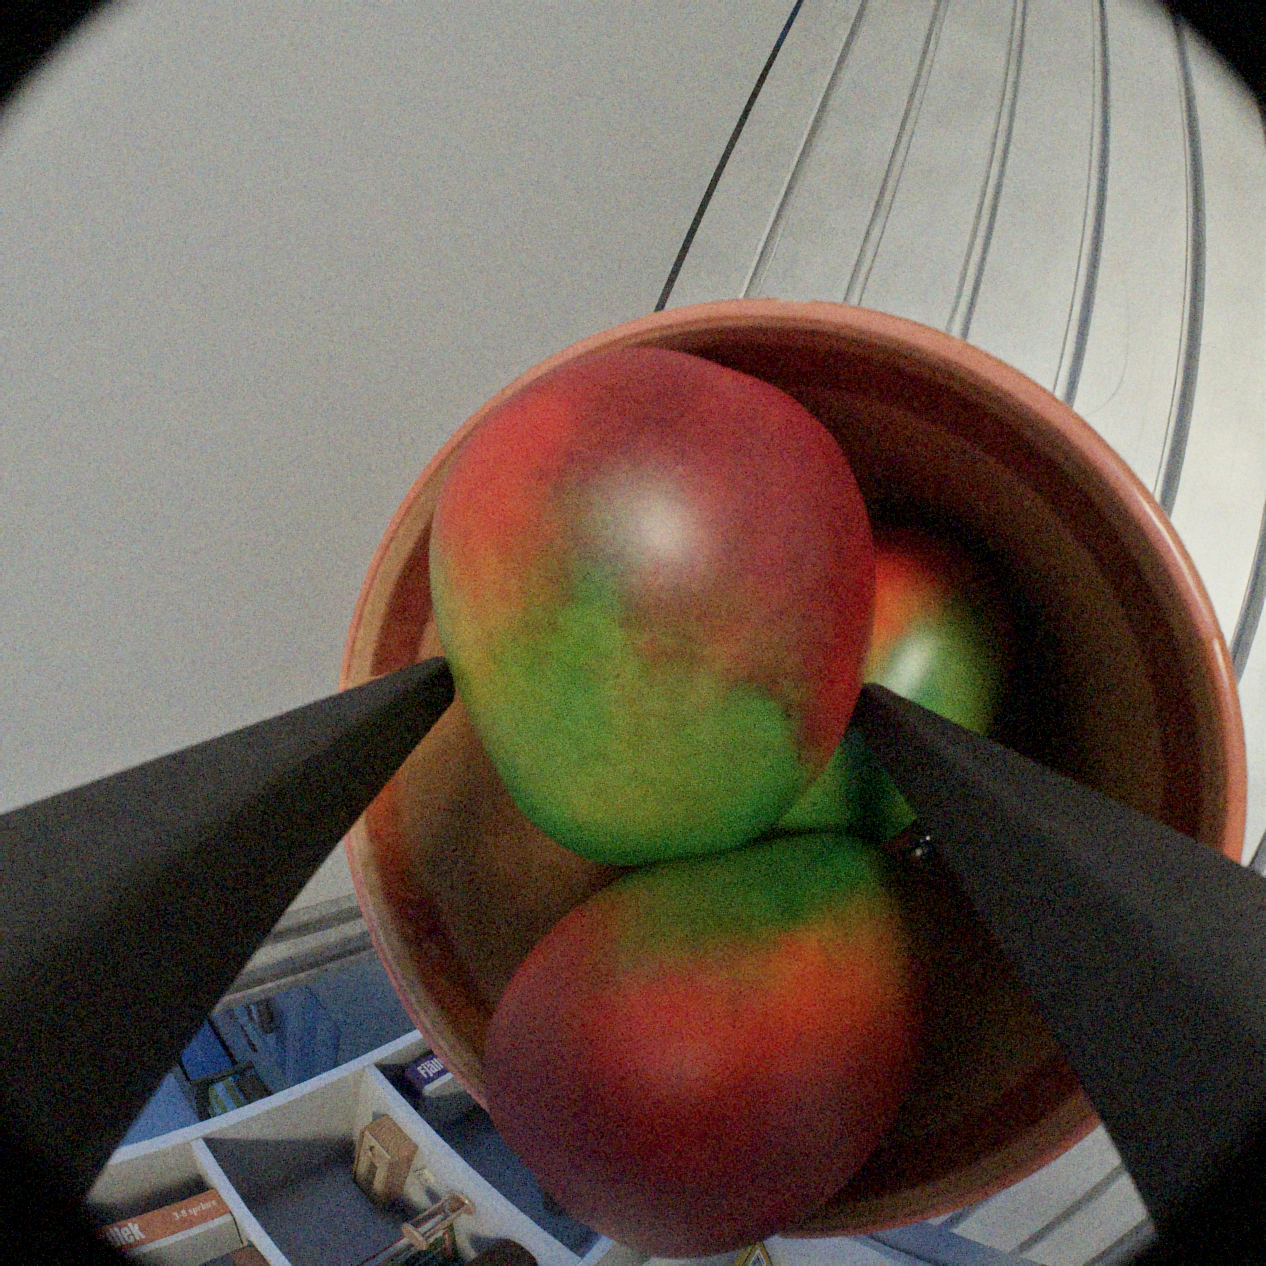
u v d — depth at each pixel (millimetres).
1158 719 61
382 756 71
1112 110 161
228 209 122
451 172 175
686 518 64
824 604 69
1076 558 73
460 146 171
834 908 73
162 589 157
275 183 129
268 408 166
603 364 72
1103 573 66
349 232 158
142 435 133
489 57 156
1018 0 184
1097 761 90
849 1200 63
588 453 66
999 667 106
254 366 155
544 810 84
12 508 104
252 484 172
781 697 69
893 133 230
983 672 104
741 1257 451
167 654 165
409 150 157
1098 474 55
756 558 65
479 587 72
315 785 54
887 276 235
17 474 103
